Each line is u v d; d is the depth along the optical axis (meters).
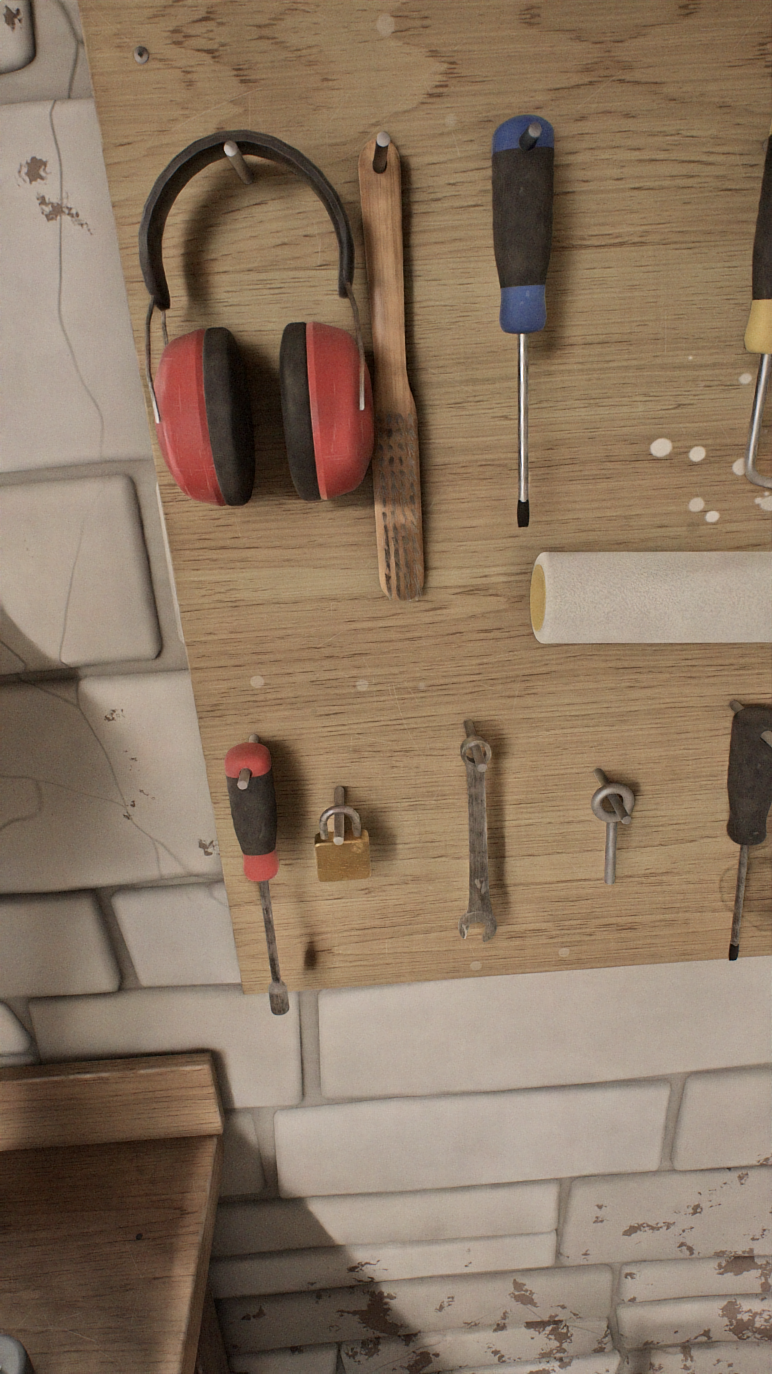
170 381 0.468
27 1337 0.667
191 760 0.676
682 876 0.714
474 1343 1.020
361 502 0.573
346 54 0.471
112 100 0.475
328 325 0.487
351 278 0.467
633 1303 1.015
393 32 0.468
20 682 0.653
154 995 0.782
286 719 0.638
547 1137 0.876
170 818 0.699
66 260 0.527
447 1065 0.829
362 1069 0.827
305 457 0.480
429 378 0.542
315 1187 0.889
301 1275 0.953
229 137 0.435
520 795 0.674
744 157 0.499
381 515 0.560
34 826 0.695
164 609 0.636
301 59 0.471
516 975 0.788
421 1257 0.947
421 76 0.476
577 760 0.663
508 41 0.471
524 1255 0.957
